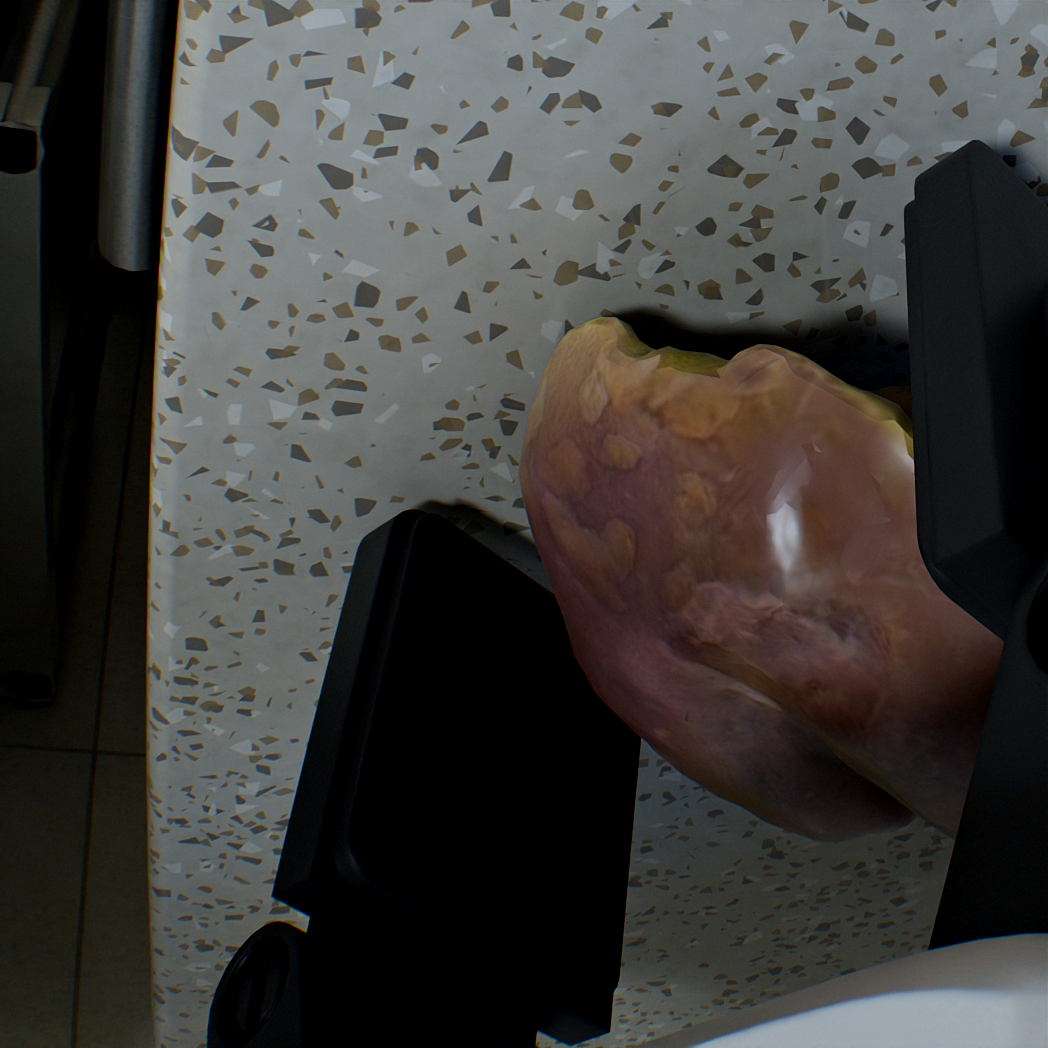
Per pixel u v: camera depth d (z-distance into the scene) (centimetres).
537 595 15.6
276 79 12.3
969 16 13.3
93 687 81.3
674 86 13.2
